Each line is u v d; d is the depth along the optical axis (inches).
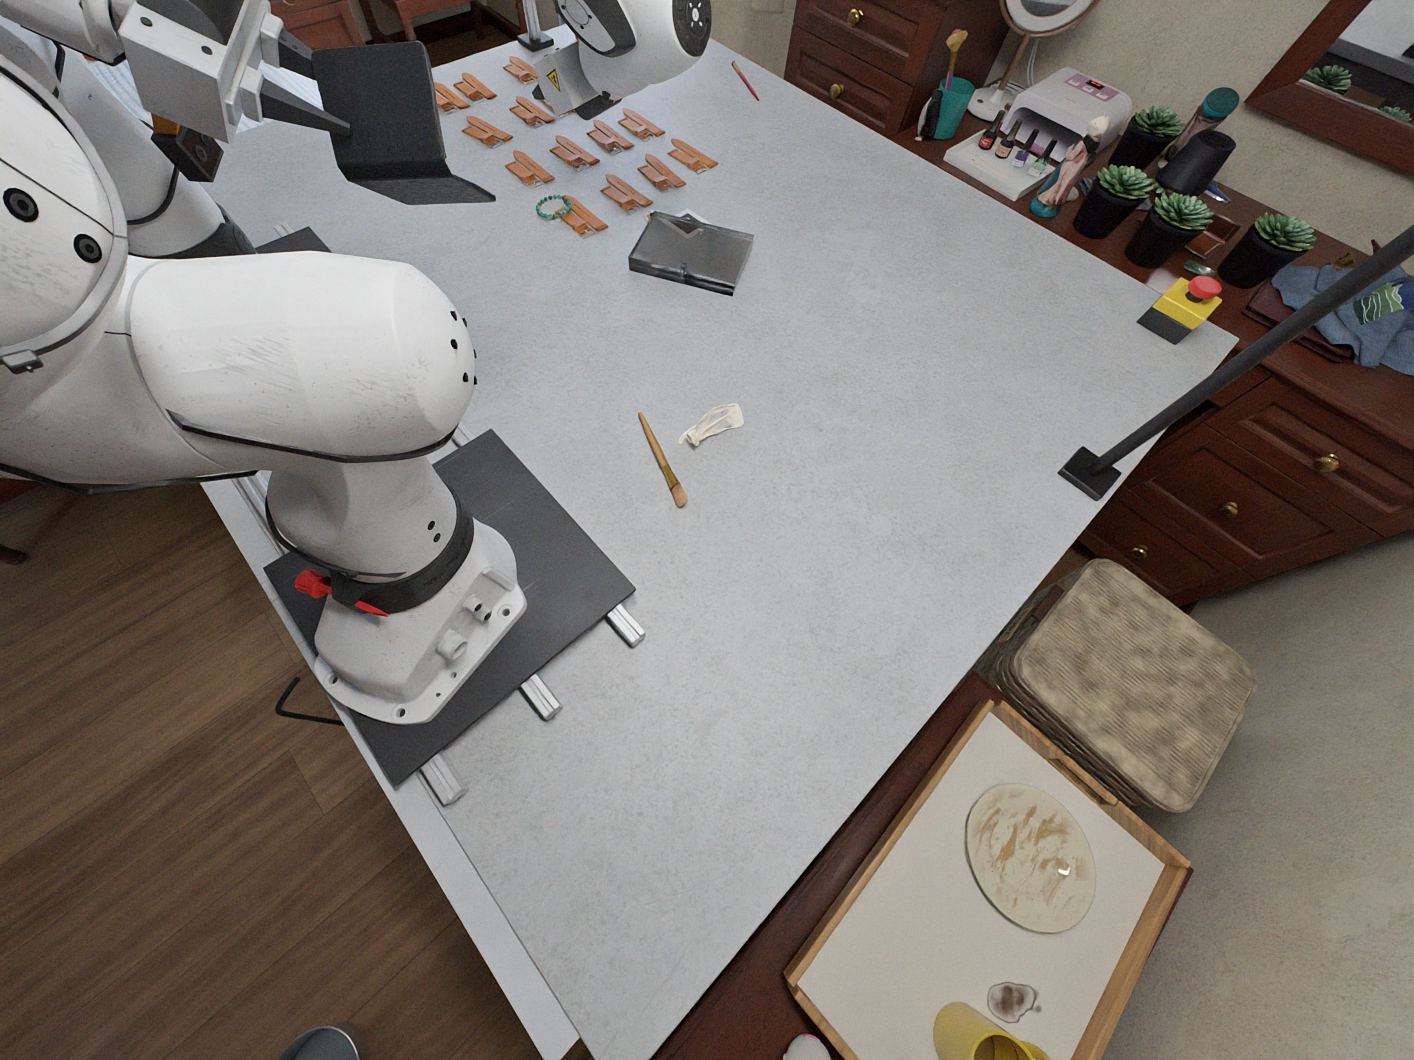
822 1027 26.17
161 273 9.56
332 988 42.87
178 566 58.28
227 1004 42.15
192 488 62.68
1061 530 26.60
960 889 30.44
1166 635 36.68
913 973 28.60
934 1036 27.23
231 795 48.66
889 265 35.27
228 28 15.11
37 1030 40.97
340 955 43.83
